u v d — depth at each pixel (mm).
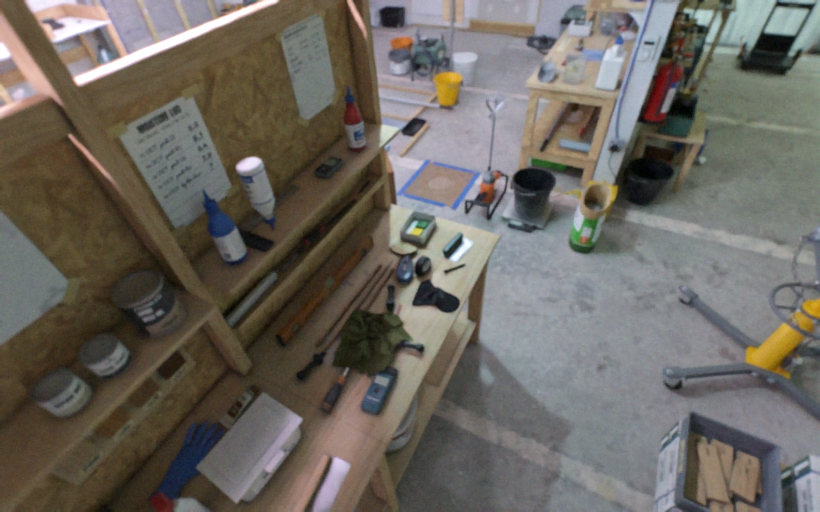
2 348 836
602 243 2944
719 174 3412
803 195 3159
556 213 3207
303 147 1457
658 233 2977
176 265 1057
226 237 1094
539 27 5901
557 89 2978
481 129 4200
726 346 2312
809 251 2760
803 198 3135
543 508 1822
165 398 1247
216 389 1408
